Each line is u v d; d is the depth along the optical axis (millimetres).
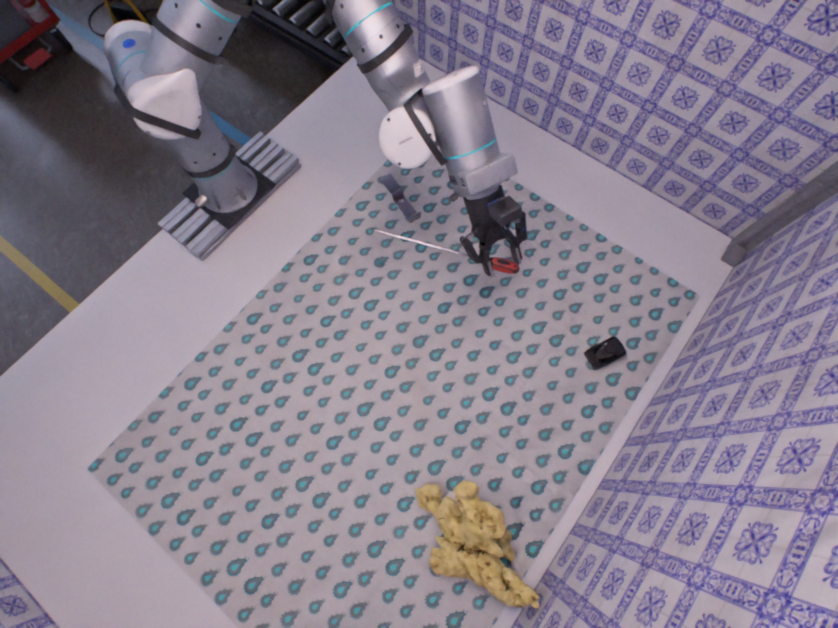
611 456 993
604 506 873
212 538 948
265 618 898
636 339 1081
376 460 996
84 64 2371
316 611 901
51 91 2312
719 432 679
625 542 711
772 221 1016
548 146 1275
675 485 690
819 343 603
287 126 1312
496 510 799
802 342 640
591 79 1074
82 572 931
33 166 2156
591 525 868
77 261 1981
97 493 982
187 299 1133
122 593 917
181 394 1051
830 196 893
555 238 1175
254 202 1172
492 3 1087
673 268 1143
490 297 1122
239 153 1232
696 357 959
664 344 1075
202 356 1082
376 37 740
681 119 1008
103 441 1019
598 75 1055
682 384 930
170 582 923
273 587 916
